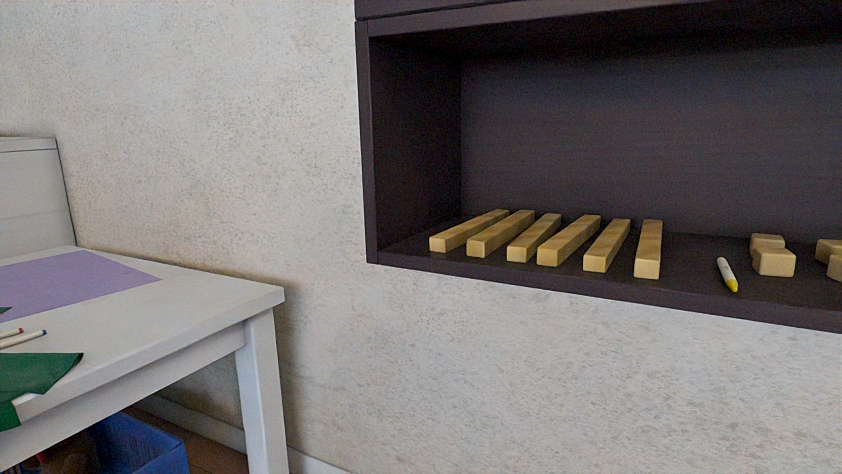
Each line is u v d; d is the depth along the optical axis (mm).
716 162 602
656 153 631
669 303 439
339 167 884
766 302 405
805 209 571
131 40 1078
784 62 551
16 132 1399
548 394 784
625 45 622
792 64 548
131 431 1065
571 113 670
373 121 549
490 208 756
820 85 540
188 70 1014
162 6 1009
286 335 1046
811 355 604
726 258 523
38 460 1045
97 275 1025
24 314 827
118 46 1103
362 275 912
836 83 534
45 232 1303
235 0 914
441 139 697
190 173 1080
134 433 1061
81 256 1170
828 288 432
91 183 1274
